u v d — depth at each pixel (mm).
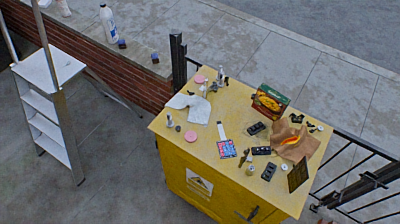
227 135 990
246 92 1115
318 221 1692
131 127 2051
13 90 2216
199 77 1137
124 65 1766
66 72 1330
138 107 2164
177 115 1033
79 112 2114
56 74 1322
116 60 1779
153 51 1638
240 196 1021
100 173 1827
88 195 1737
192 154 939
